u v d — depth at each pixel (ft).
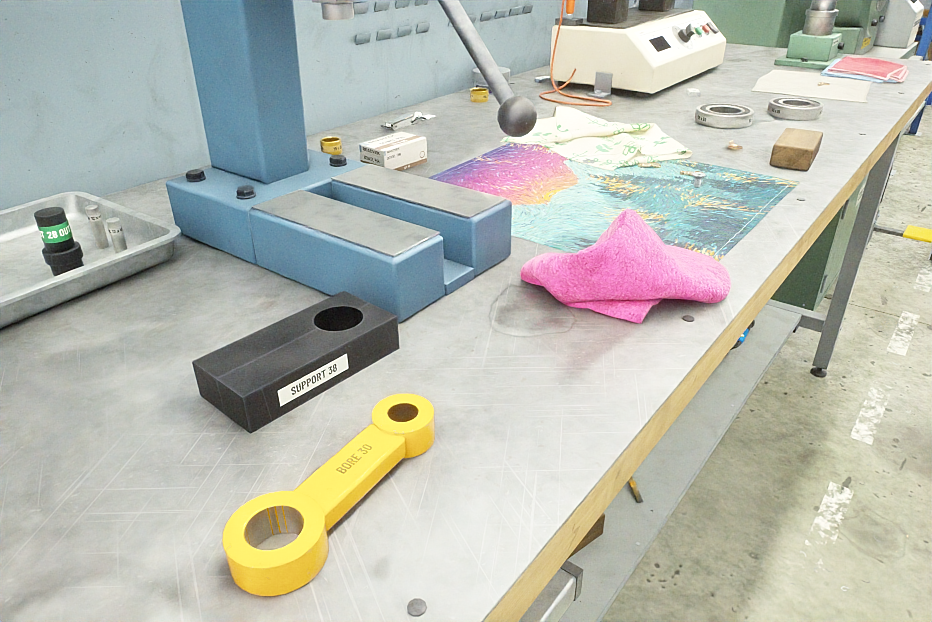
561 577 1.492
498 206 2.113
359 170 2.404
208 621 1.090
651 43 4.151
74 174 2.679
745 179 2.873
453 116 3.854
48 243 2.066
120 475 1.380
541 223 2.487
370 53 3.714
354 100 3.724
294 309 1.962
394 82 3.925
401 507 1.297
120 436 1.485
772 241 2.336
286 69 2.209
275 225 2.045
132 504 1.311
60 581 1.159
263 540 1.232
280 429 1.500
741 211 2.564
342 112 3.681
